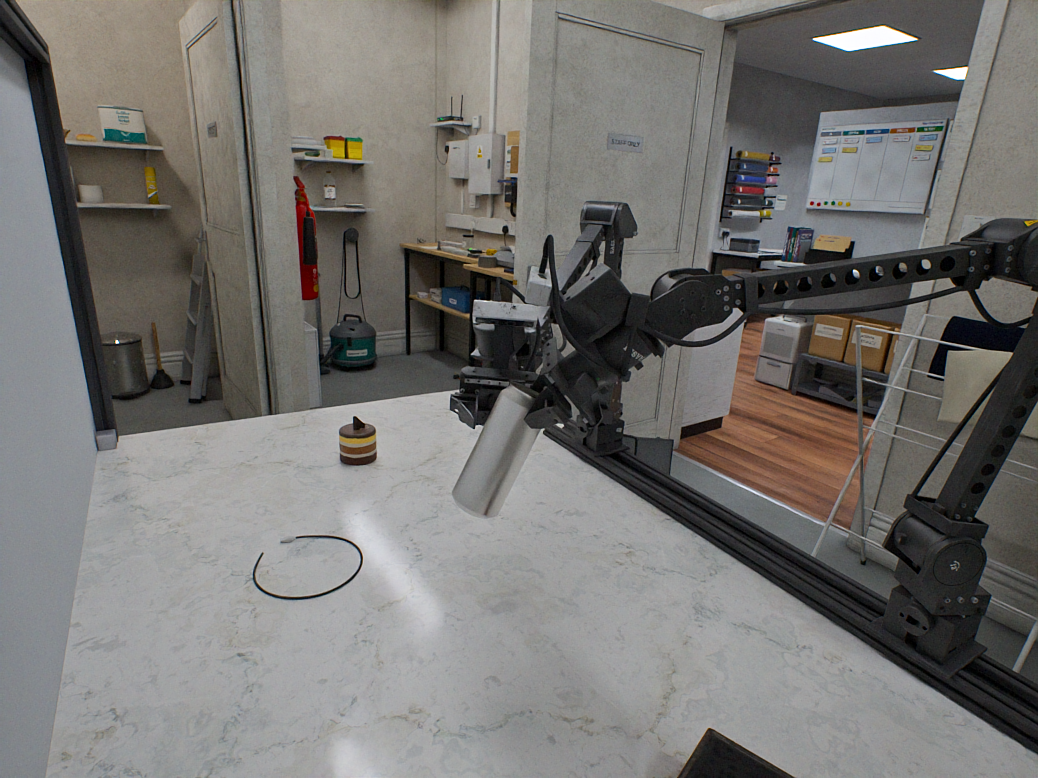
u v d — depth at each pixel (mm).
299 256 2697
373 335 4404
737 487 2904
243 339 2927
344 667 803
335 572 998
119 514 1138
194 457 1384
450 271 4904
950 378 1570
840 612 920
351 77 4139
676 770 680
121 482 1257
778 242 7484
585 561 1060
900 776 685
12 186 900
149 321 3874
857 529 2391
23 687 611
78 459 1124
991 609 2043
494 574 1012
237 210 2585
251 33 2265
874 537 2337
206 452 1412
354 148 4154
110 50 3384
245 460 1381
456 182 4619
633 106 2423
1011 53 1805
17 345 790
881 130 3898
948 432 2090
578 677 804
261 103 2349
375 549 1066
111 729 698
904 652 842
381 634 865
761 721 749
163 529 1097
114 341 3567
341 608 914
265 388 2793
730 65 2716
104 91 3421
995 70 1842
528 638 870
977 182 1919
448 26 4390
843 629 919
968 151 1915
